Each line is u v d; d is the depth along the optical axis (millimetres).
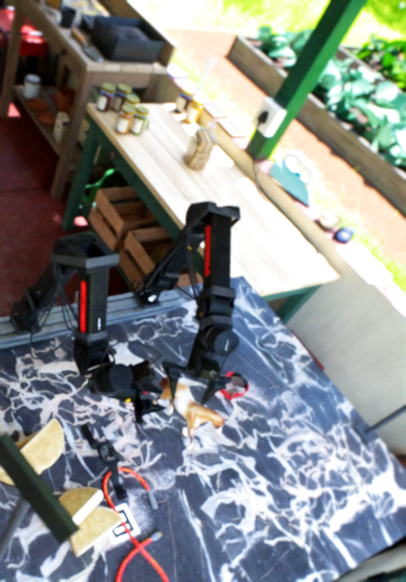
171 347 1540
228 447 1369
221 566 1164
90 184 3558
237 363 1567
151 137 2541
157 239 3008
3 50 3712
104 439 1289
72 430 1282
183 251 1334
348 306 2236
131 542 1146
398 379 2113
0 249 2941
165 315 1617
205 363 1127
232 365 1557
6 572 1032
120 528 1159
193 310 1664
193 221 1213
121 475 1240
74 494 1142
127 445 1295
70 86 3807
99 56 2695
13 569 1050
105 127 2502
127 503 1200
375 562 1919
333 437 1482
